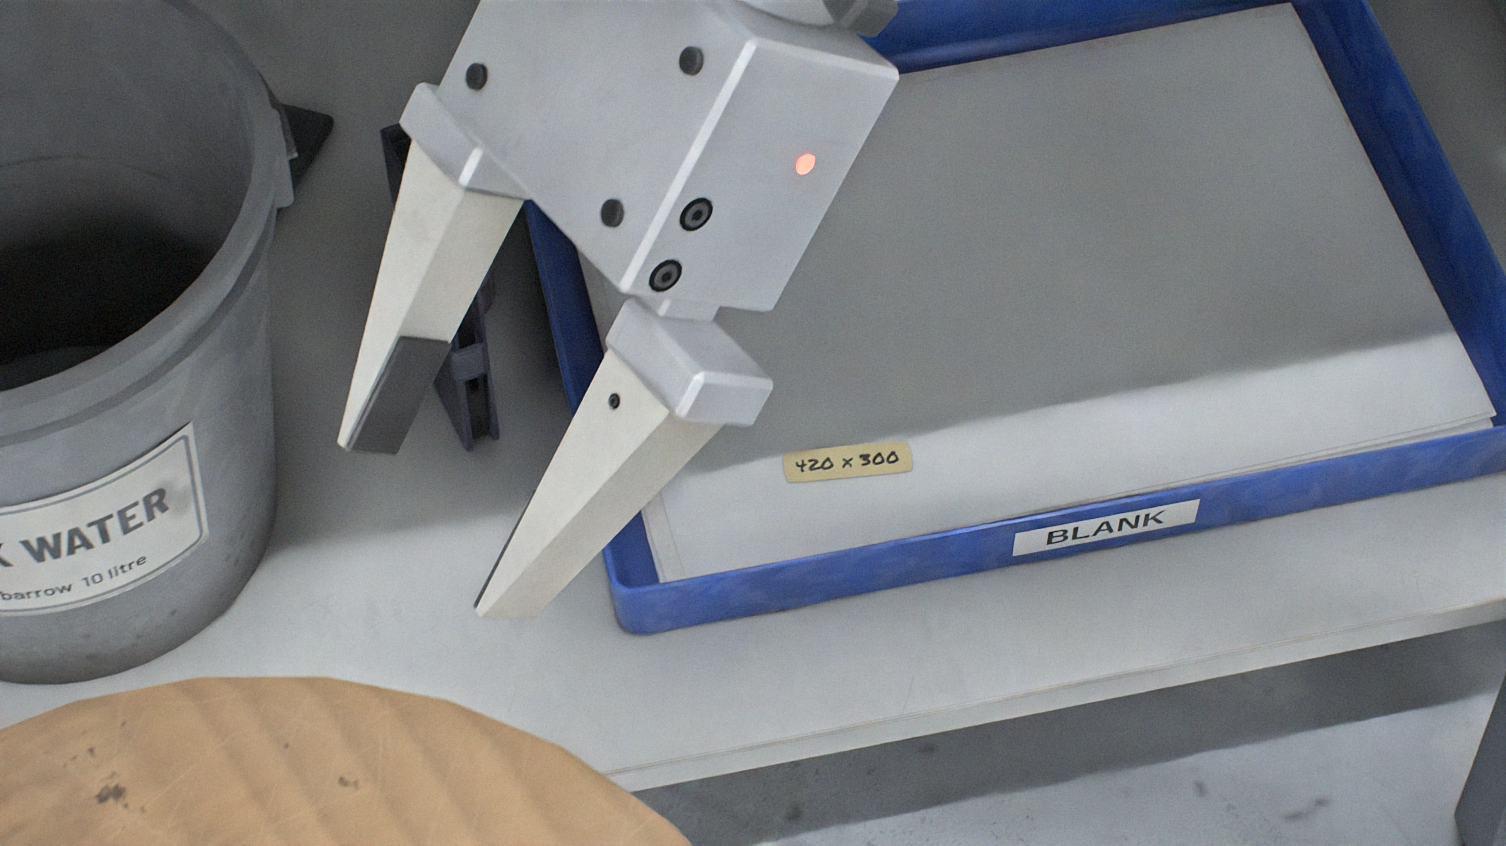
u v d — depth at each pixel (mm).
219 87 1249
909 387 1404
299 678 798
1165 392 1400
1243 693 1519
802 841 1467
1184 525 1351
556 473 614
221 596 1327
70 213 1365
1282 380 1403
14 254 1378
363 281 1468
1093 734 1505
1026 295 1439
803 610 1339
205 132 1284
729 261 596
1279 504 1354
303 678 798
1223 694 1519
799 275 1449
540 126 603
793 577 1311
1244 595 1341
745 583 1306
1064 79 1534
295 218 1496
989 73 1537
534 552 618
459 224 646
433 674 1319
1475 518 1366
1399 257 1452
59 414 1134
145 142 1320
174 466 1213
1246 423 1387
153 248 1370
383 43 1576
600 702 1309
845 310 1435
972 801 1481
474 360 1330
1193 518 1346
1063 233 1465
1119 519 1331
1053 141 1505
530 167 605
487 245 656
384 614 1340
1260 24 1554
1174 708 1514
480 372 1339
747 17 572
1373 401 1394
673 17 577
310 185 1511
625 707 1307
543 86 604
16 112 1320
